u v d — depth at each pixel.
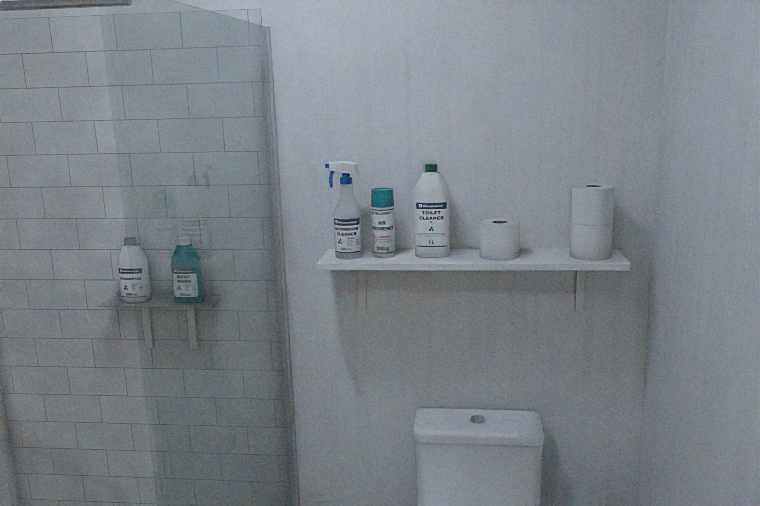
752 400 1.327
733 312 1.418
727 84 1.451
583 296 2.067
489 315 2.128
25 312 2.301
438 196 1.939
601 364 2.123
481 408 2.175
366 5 1.958
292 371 2.248
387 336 2.182
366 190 2.081
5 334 2.328
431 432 2.034
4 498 2.394
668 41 1.868
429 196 1.941
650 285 2.047
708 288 1.562
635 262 2.039
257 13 1.990
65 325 2.295
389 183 2.068
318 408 2.268
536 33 1.924
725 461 1.465
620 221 2.017
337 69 2.008
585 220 1.885
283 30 2.000
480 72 1.965
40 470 2.439
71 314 2.283
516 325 2.125
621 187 1.994
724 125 1.467
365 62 1.994
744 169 1.362
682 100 1.748
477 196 2.047
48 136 2.149
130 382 2.317
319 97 2.033
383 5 1.953
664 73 1.905
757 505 1.307
